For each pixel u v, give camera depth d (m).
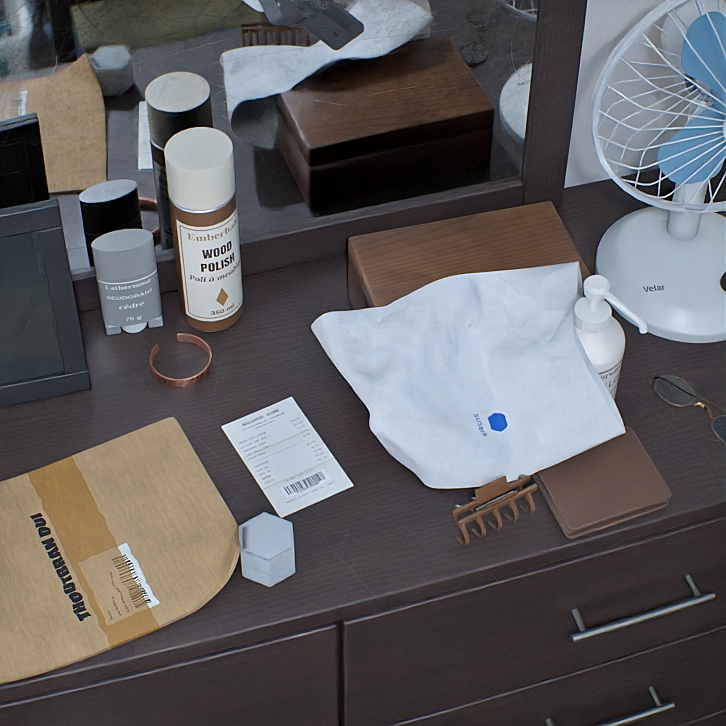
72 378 1.508
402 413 1.413
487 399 1.461
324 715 1.503
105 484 1.441
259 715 1.463
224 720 1.450
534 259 1.526
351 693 1.486
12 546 1.384
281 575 1.369
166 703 1.394
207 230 1.468
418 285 1.500
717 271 1.592
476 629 1.468
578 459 1.450
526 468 1.443
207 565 1.373
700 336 1.567
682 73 1.446
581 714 1.694
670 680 1.705
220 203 1.451
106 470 1.453
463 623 1.451
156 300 1.559
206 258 1.496
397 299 1.487
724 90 1.358
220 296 1.539
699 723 1.833
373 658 1.447
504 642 1.505
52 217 1.400
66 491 1.435
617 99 1.686
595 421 1.414
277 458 1.470
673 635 1.620
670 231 1.623
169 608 1.348
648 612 1.496
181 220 1.466
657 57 1.657
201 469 1.454
